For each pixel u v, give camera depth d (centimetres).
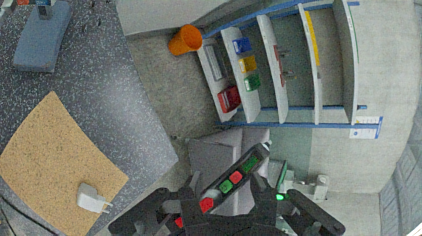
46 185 10.9
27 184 7.5
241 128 145.7
